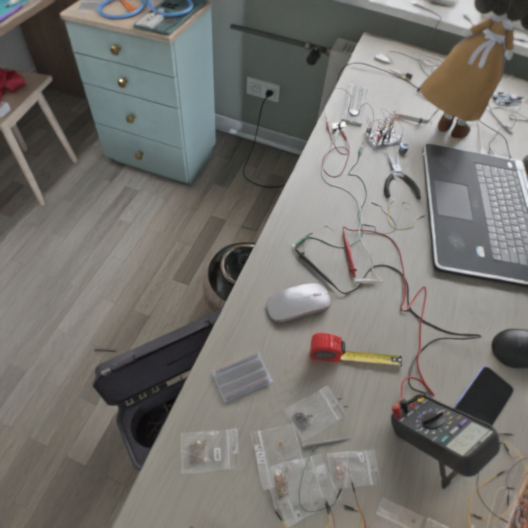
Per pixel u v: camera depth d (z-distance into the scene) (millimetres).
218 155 2025
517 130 1095
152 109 1555
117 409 1343
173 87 1437
